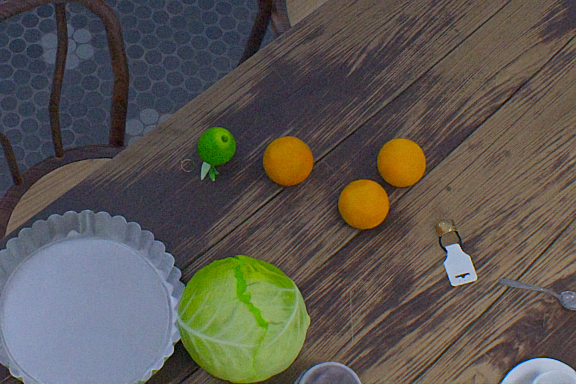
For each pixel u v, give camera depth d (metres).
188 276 1.525
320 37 1.738
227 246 1.549
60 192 1.931
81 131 2.522
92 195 1.591
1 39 2.657
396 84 1.692
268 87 1.688
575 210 1.573
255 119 1.658
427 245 1.547
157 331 1.478
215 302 1.342
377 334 1.476
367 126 1.652
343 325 1.484
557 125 1.653
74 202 1.585
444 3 1.776
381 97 1.679
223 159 1.564
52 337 1.472
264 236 1.557
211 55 2.633
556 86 1.691
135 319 1.487
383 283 1.517
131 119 2.539
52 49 2.641
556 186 1.595
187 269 1.530
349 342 1.471
